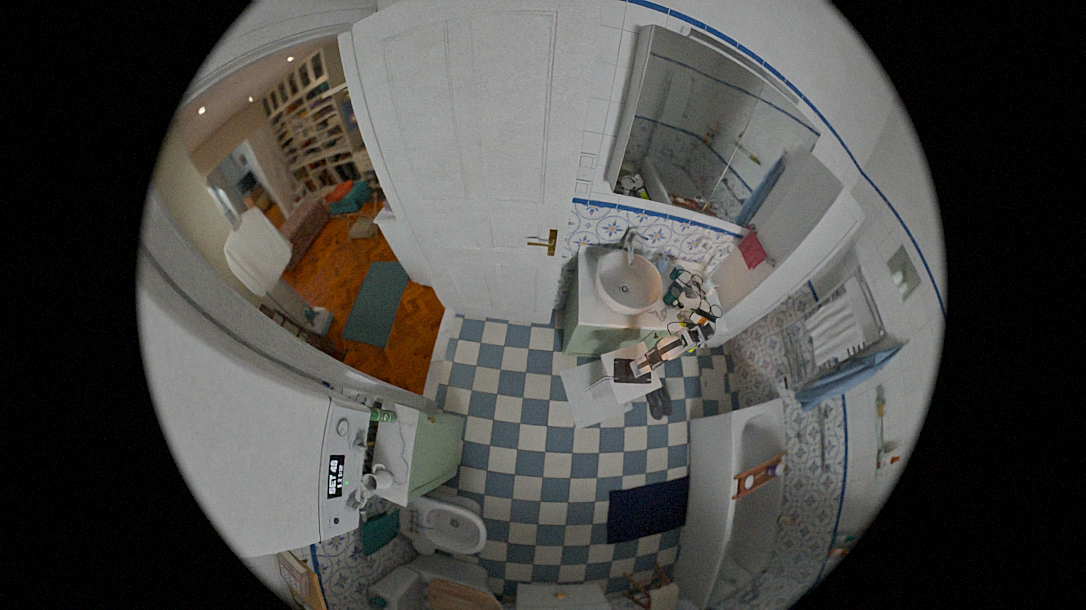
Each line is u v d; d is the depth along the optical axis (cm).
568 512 111.4
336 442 30.1
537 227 107.4
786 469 65.7
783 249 75.2
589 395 162.1
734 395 157.1
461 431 134.6
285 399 19.9
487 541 93.6
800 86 26.5
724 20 23.6
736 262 115.2
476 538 78.7
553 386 166.5
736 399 154.6
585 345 151.4
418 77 49.0
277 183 220.1
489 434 143.2
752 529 56.6
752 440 111.0
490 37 40.2
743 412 101.7
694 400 158.2
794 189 62.1
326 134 208.5
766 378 126.4
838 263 65.0
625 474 127.6
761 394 126.9
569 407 157.8
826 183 40.2
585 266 133.2
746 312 120.8
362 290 200.8
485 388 162.5
